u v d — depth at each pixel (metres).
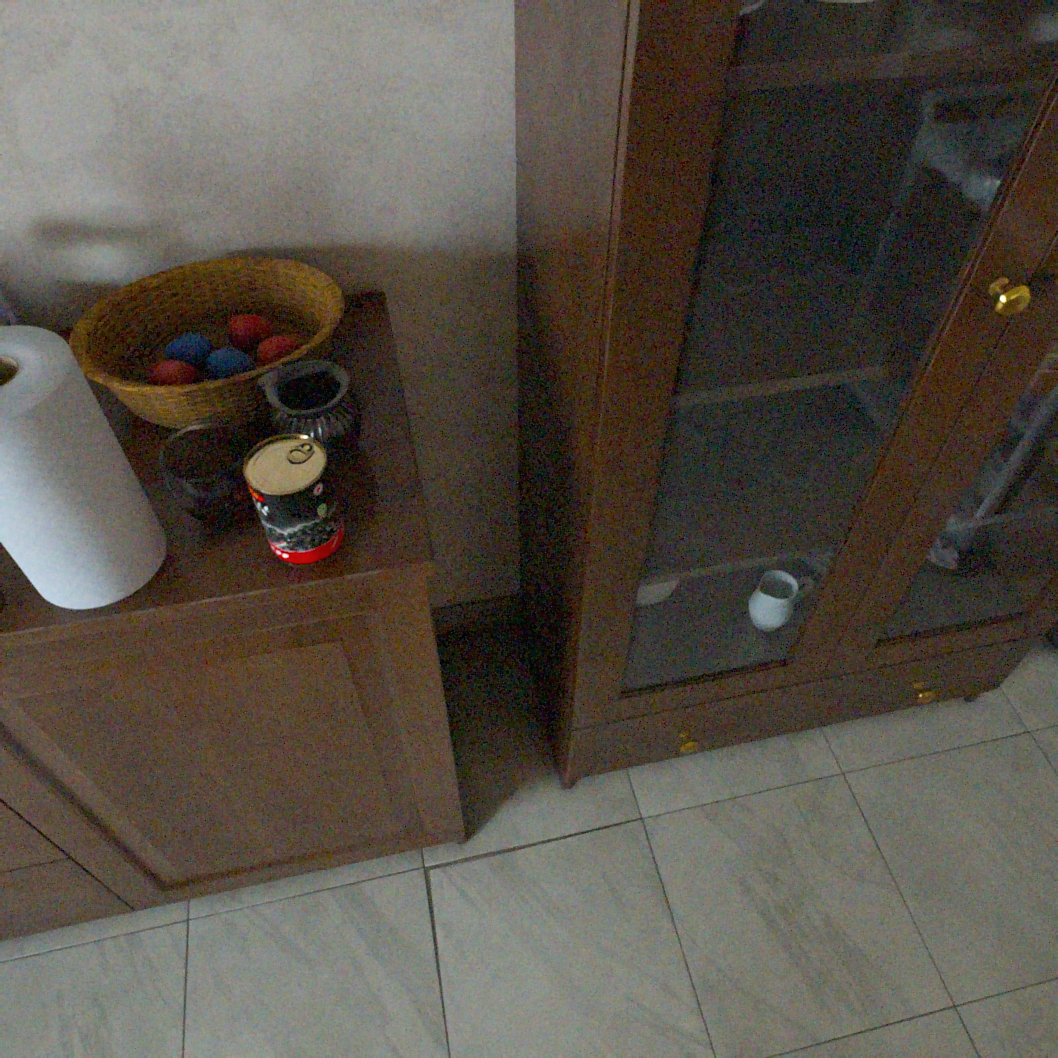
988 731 1.653
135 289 0.982
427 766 1.190
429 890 1.449
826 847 1.502
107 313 0.959
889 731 1.650
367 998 1.340
